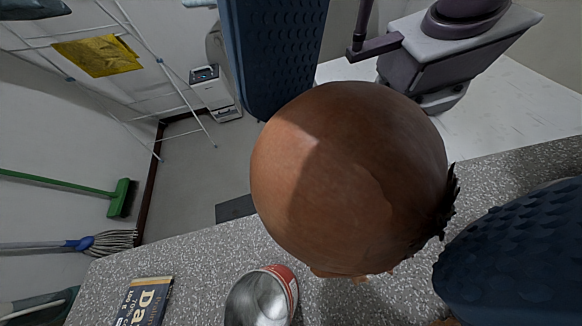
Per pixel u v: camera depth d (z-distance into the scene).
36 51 1.060
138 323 0.285
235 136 1.641
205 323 0.277
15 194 0.875
